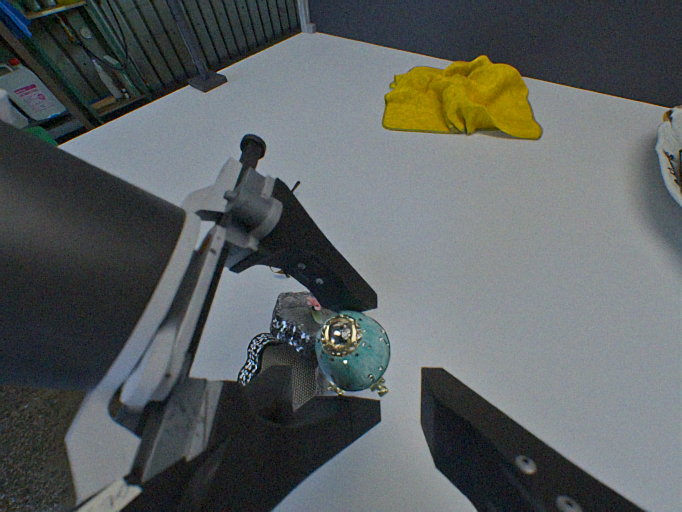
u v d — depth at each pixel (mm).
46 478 768
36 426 846
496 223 296
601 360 211
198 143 436
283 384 97
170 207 74
